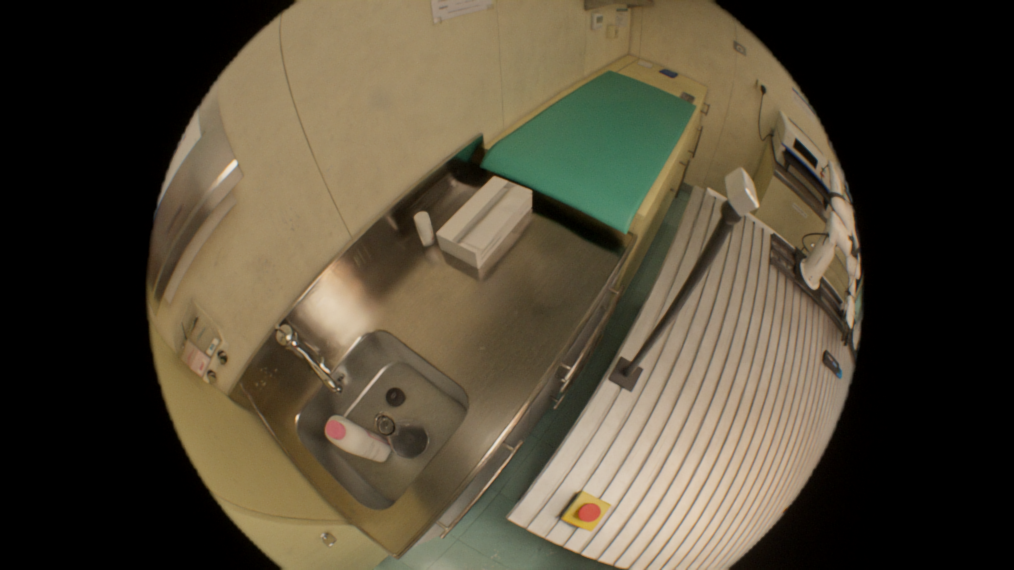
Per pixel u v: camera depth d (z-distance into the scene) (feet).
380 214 2.700
